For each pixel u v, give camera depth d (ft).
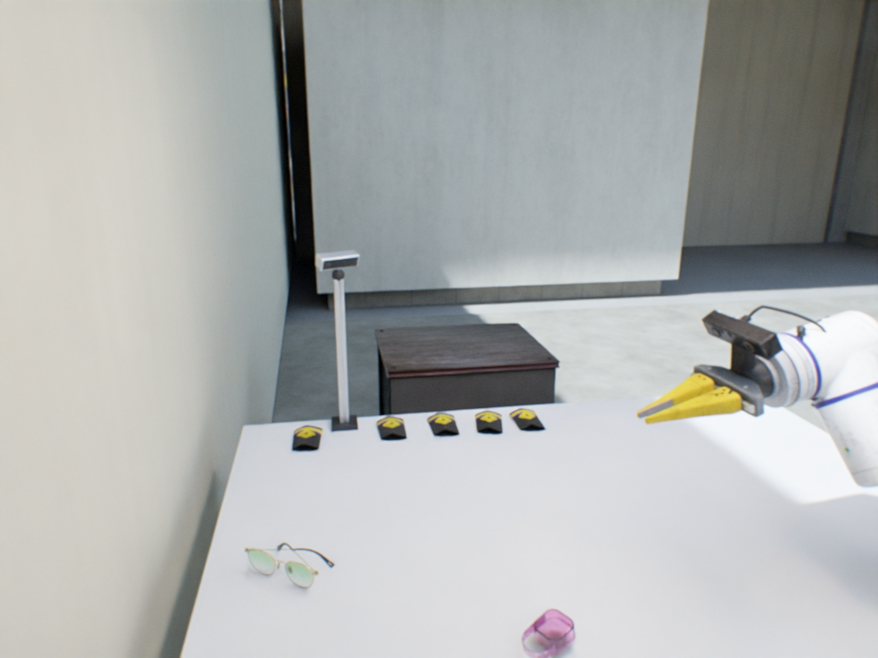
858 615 2.922
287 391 12.029
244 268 7.805
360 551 3.357
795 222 33.722
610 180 20.524
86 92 2.505
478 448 4.486
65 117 2.273
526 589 3.080
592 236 20.936
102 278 2.578
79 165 2.386
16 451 1.781
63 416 2.117
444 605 2.971
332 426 4.726
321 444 4.533
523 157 19.754
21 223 1.886
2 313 1.743
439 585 3.104
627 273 21.559
